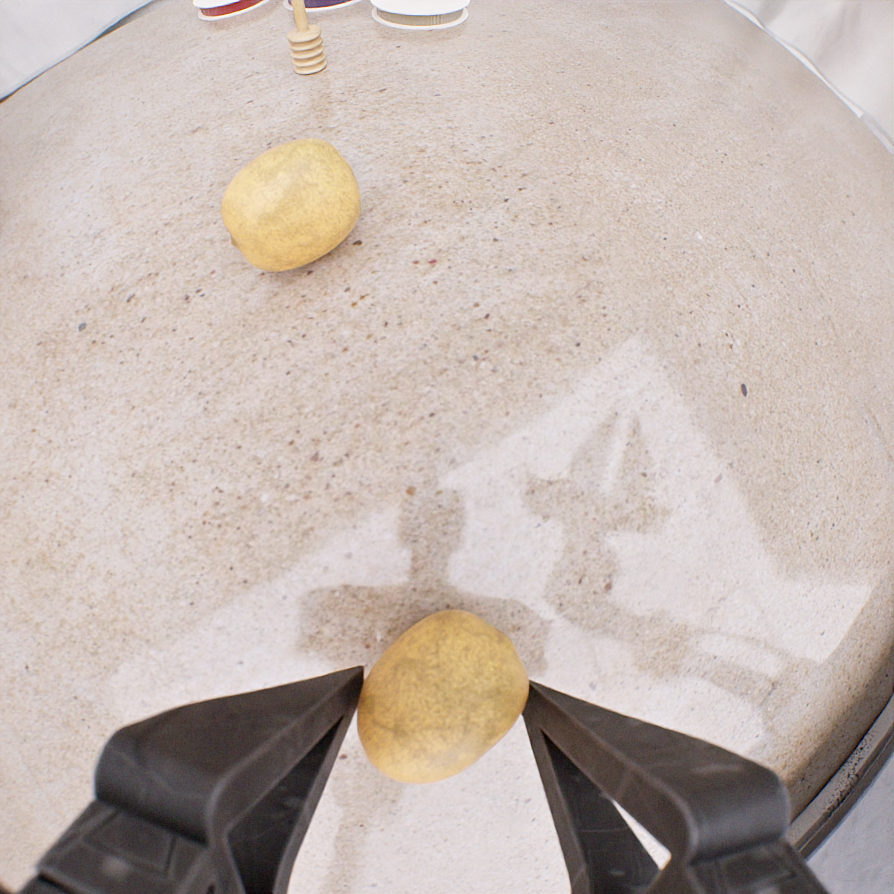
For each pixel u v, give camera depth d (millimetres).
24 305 137
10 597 113
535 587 131
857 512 145
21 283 139
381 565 129
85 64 177
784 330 159
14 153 156
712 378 150
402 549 131
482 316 147
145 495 127
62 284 140
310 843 108
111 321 138
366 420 137
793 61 241
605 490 138
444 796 115
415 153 161
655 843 113
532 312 149
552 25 198
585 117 175
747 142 188
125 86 169
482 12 196
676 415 146
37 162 155
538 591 131
